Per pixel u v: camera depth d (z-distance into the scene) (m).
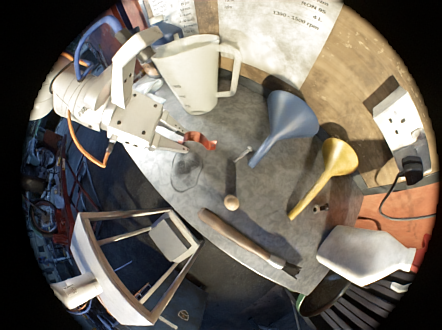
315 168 0.220
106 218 0.301
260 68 0.182
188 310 0.488
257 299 0.892
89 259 0.141
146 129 0.135
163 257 0.986
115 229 1.017
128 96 0.090
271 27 0.078
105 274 0.139
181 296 0.593
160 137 0.162
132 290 0.823
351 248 0.111
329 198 0.208
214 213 0.206
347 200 0.206
